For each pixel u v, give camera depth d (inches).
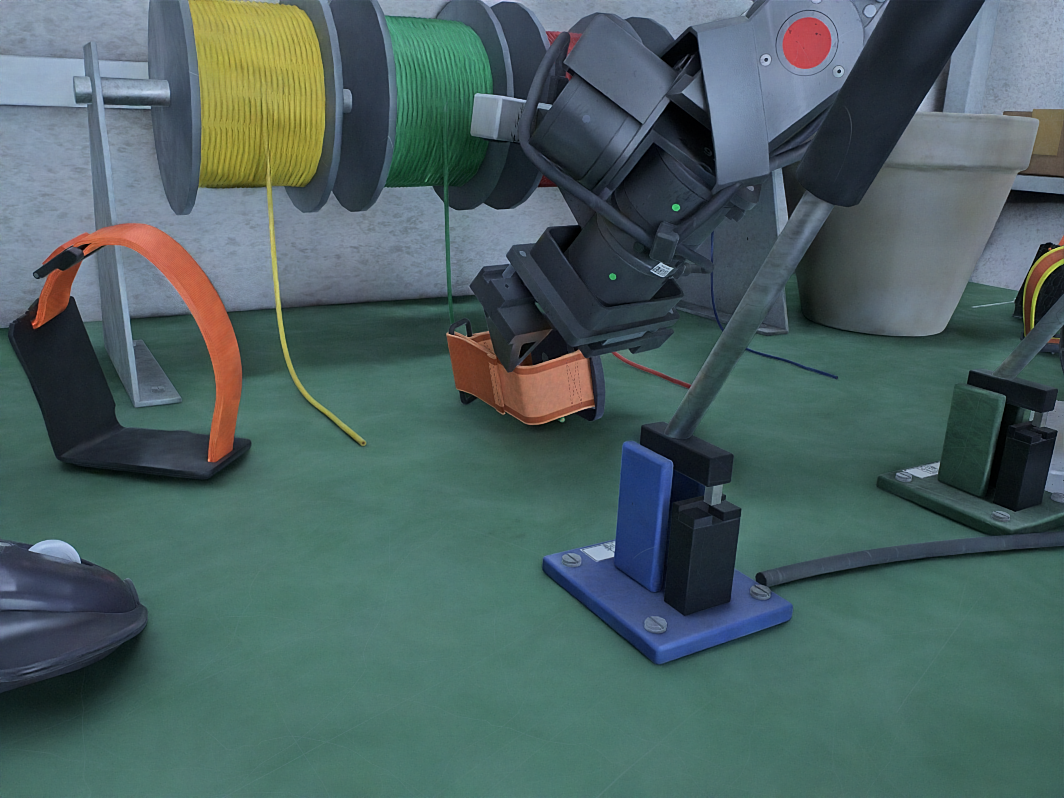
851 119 9.87
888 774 10.69
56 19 29.75
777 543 16.72
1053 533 16.85
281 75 23.45
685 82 17.09
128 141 31.91
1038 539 16.70
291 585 14.53
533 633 13.44
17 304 31.52
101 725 10.99
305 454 20.20
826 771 10.71
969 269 34.17
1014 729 11.59
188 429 21.49
